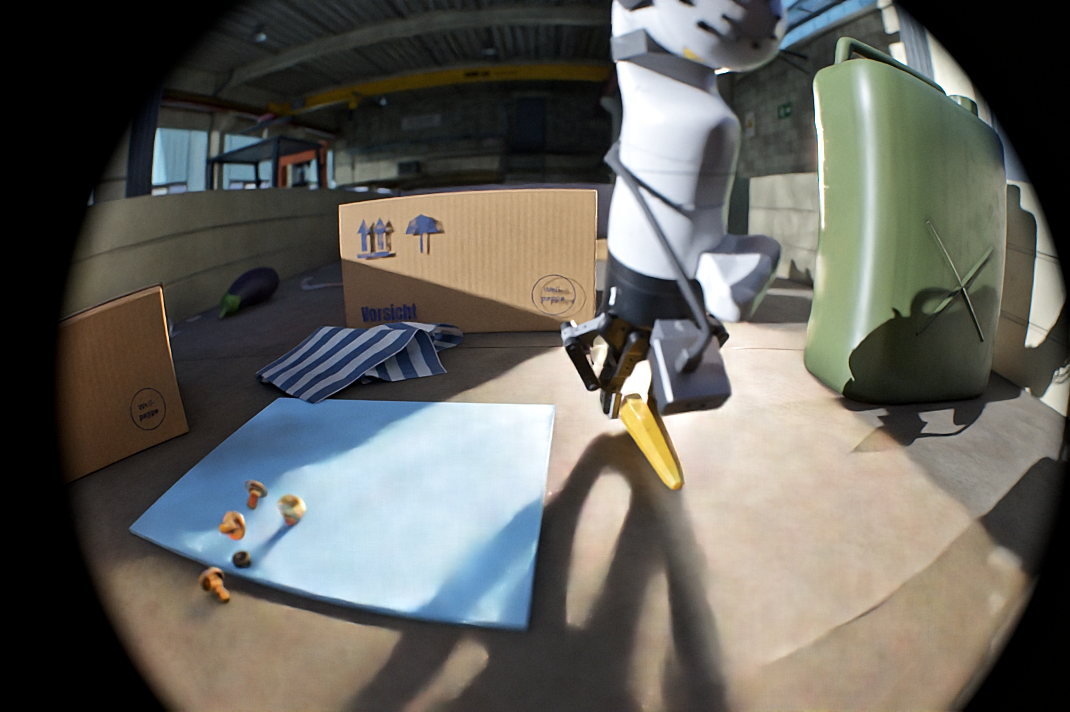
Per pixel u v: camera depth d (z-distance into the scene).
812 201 1.318
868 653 0.166
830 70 0.383
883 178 0.368
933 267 0.393
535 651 0.194
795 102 3.141
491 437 0.390
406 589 0.222
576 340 0.341
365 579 0.226
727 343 0.684
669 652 0.191
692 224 0.249
